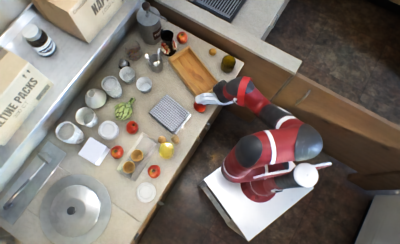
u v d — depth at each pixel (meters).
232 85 1.099
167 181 1.322
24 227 1.262
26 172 1.330
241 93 1.080
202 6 1.599
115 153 1.300
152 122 1.408
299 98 1.587
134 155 1.308
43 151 1.360
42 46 0.846
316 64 2.504
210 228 2.101
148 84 1.464
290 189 1.442
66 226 1.245
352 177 2.140
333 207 2.145
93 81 1.473
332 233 2.091
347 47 2.554
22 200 1.293
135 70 1.492
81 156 1.357
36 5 0.864
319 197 2.167
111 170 1.337
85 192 1.291
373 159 1.718
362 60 2.515
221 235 2.087
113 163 1.347
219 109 2.076
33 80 0.787
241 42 1.400
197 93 1.442
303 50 2.545
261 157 0.738
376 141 1.525
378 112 2.371
